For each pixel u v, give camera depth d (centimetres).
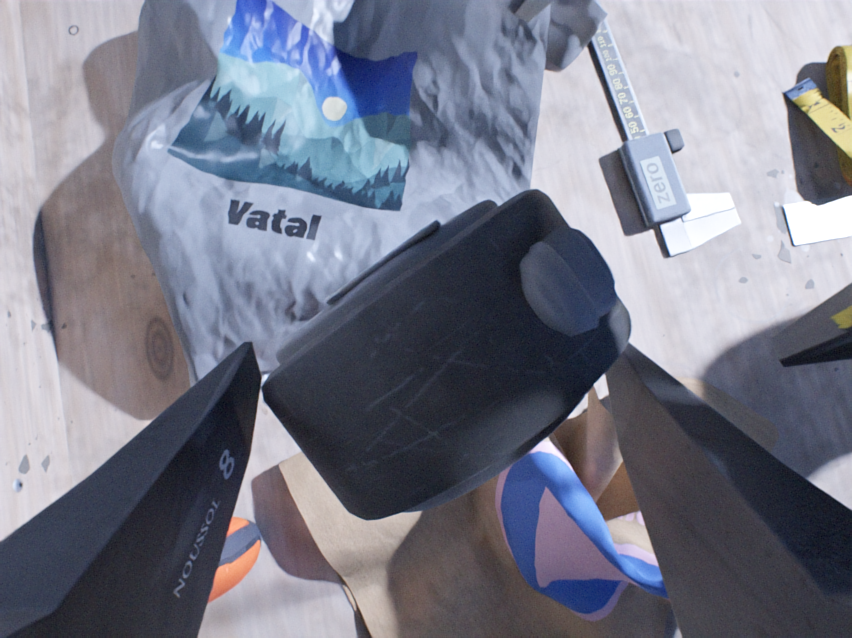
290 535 36.3
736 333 37.7
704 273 38.3
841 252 38.3
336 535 34.2
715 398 36.2
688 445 8.2
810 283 38.1
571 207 39.0
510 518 32.7
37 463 34.0
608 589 31.4
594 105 40.1
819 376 37.2
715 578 7.8
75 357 38.1
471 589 34.8
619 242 38.7
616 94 39.8
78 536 6.6
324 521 34.3
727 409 36.4
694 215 38.5
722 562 7.6
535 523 30.4
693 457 8.1
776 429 36.6
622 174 39.3
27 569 6.2
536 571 31.0
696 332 37.7
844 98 38.4
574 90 40.3
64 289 38.7
